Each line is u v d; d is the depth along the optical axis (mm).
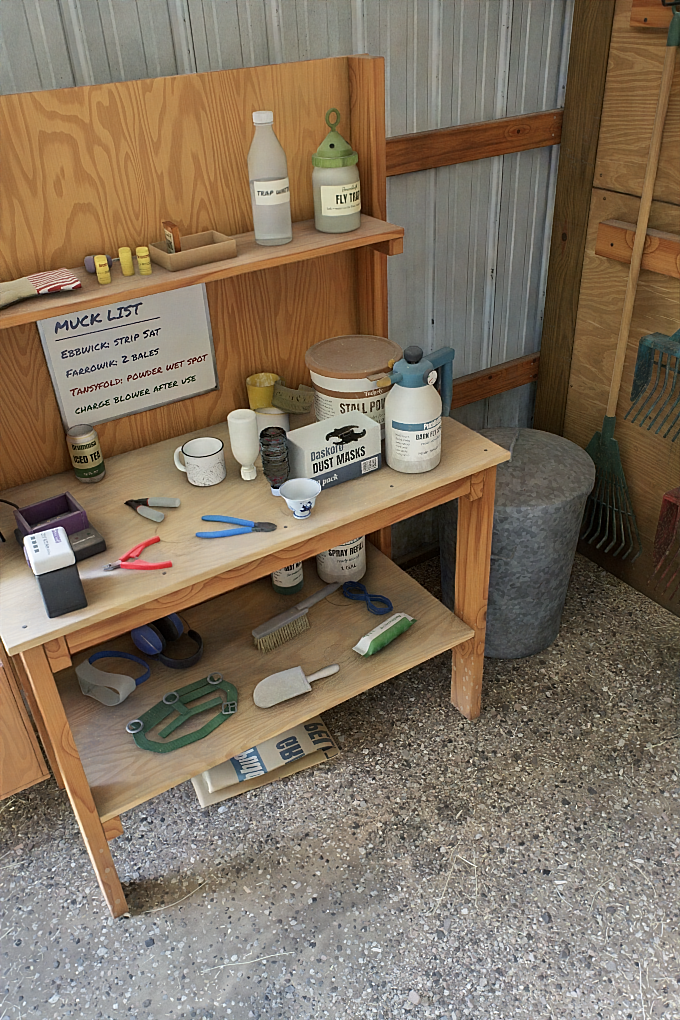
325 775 2204
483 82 2240
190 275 1618
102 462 1833
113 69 1752
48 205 1620
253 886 1949
